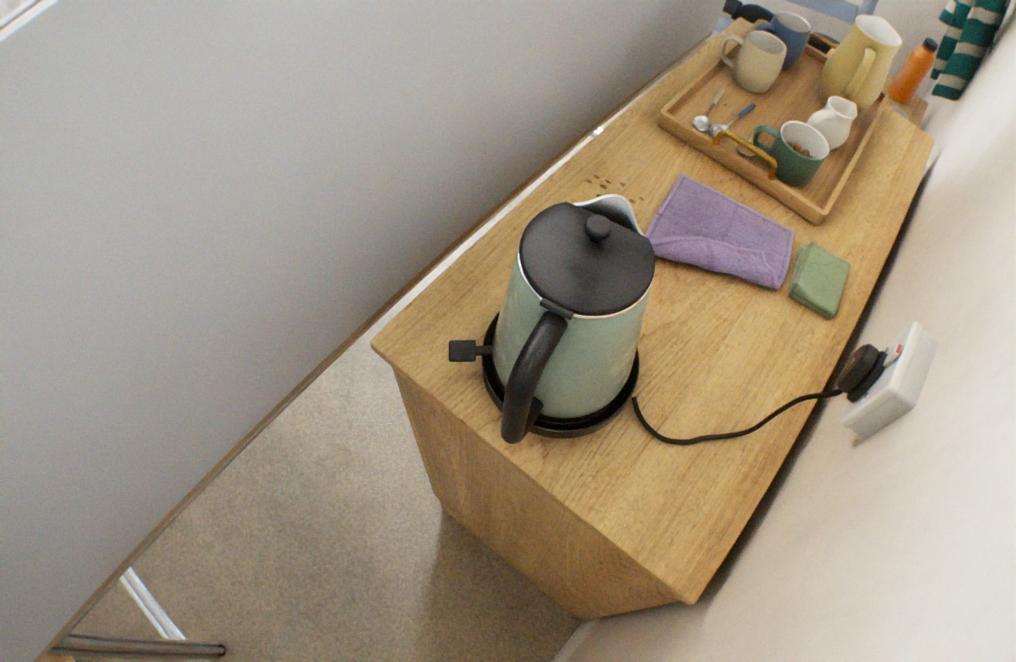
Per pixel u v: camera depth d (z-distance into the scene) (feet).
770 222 2.669
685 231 2.609
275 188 1.799
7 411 1.324
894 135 3.142
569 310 1.557
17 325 1.230
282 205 1.876
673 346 2.353
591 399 1.976
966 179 2.201
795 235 2.677
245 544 4.479
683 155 2.853
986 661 0.580
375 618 4.320
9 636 1.721
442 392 2.197
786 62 3.194
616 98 3.588
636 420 2.199
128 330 1.603
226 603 4.243
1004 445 0.873
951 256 1.851
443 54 2.041
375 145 2.079
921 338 1.515
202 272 1.744
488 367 2.187
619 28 2.994
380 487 4.803
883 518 1.185
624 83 3.534
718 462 2.144
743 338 2.394
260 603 4.277
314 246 2.158
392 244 2.607
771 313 2.462
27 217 1.105
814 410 2.519
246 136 1.564
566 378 1.841
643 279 1.613
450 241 3.043
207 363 2.024
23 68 0.893
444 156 2.496
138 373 1.739
